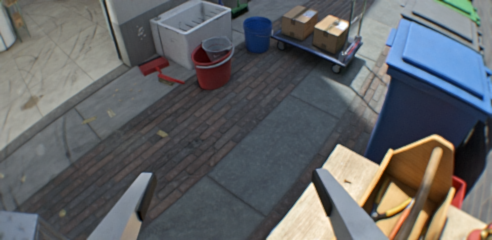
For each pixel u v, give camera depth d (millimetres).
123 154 1754
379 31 2775
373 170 666
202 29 2254
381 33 2742
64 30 3309
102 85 2320
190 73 2356
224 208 1446
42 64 2709
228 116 1964
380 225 535
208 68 2025
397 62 871
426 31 999
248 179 1578
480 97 692
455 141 825
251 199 1478
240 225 1364
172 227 1368
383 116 1036
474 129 987
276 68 2339
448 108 788
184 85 2244
